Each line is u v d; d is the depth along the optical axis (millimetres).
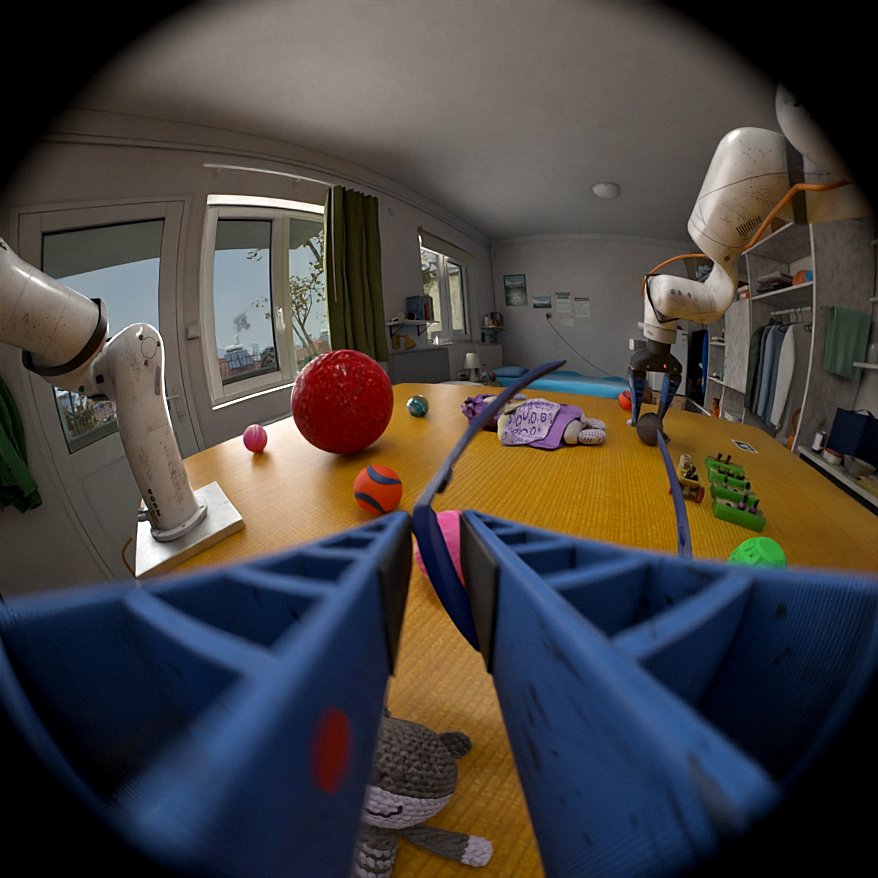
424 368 2476
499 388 1129
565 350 3410
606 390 2522
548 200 1820
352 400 447
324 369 444
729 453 363
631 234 2054
